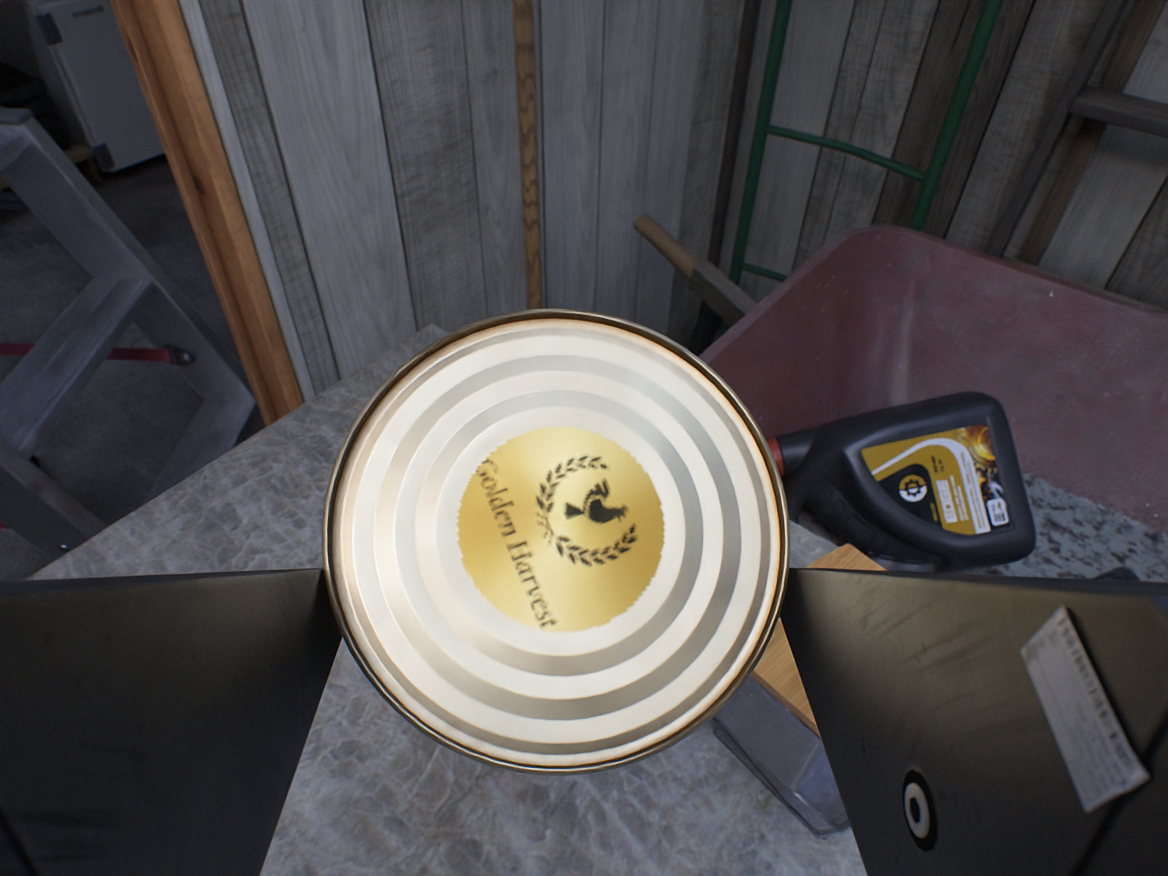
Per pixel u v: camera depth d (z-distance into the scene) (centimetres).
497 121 107.3
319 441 60.1
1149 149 122.4
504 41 101.7
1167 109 110.7
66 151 238.7
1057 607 6.4
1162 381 95.7
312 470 58.0
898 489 86.7
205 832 8.7
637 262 155.7
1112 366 98.3
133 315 114.3
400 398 14.0
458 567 13.3
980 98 133.3
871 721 10.3
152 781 7.6
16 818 5.7
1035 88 127.5
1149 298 133.6
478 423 14.1
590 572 13.6
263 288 90.0
